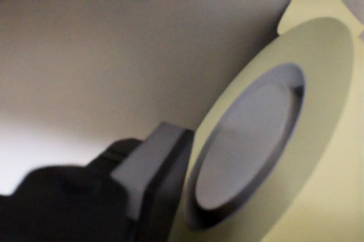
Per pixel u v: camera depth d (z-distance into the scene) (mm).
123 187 53
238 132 100
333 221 61
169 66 109
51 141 111
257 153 101
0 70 106
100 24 105
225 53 110
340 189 61
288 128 75
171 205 79
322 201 61
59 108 110
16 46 105
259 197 68
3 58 105
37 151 112
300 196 60
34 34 105
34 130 110
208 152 98
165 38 108
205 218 94
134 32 107
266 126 99
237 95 102
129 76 109
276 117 97
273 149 74
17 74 107
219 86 112
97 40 106
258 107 97
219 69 111
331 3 108
